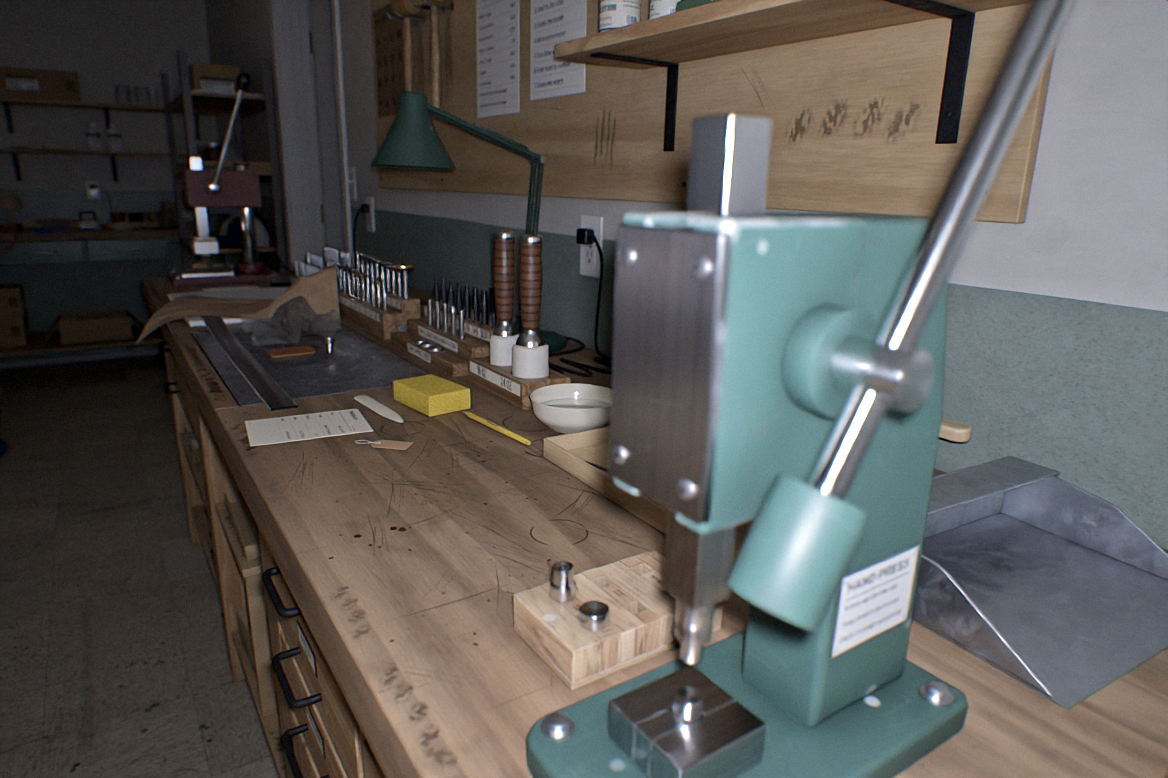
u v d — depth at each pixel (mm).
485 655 505
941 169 801
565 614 503
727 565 358
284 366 1263
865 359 291
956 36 763
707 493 305
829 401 309
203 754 1578
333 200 3507
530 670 491
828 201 930
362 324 1609
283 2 3225
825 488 289
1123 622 555
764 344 302
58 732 1623
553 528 695
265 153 3772
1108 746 432
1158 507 686
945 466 864
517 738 430
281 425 960
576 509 737
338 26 2498
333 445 895
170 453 3291
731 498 314
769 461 322
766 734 407
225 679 1819
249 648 1632
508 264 1109
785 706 425
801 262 302
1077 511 677
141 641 1956
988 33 739
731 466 309
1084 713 459
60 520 2625
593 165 1344
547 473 826
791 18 802
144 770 1528
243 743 1613
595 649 474
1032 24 297
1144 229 666
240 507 1649
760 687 441
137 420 3720
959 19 758
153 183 4851
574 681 471
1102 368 711
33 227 4298
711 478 304
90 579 2248
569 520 711
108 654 1898
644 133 1212
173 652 1916
